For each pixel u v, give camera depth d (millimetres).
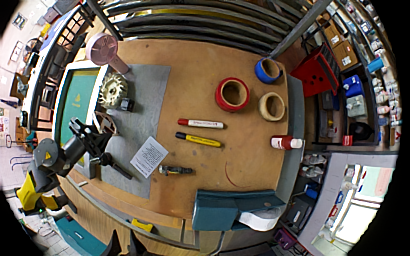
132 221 995
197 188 338
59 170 109
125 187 331
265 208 229
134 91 384
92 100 341
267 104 381
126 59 406
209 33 454
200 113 374
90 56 213
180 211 322
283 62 1407
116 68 341
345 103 646
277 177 339
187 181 342
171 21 411
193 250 257
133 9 309
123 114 371
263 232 1004
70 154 157
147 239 262
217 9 304
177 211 322
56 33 512
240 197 304
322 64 639
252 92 386
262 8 245
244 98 339
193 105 378
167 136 363
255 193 307
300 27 225
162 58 404
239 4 261
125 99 339
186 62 401
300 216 753
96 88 348
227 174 345
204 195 307
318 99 1184
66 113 369
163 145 359
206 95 383
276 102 372
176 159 353
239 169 348
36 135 1159
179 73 394
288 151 484
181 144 360
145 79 390
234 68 399
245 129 367
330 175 571
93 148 224
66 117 366
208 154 356
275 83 394
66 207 248
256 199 287
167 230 1044
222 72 396
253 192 314
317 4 108
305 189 1072
